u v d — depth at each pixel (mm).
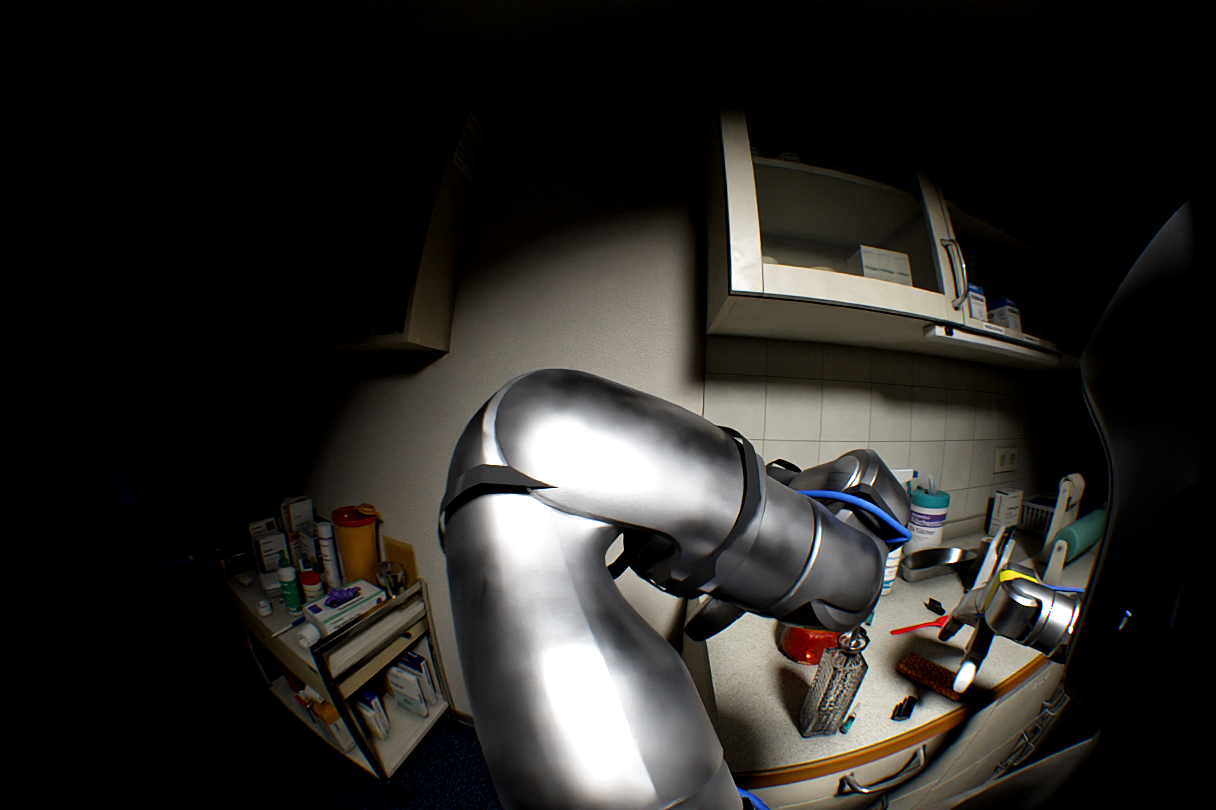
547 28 733
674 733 53
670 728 54
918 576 501
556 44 816
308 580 530
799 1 511
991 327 425
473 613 69
